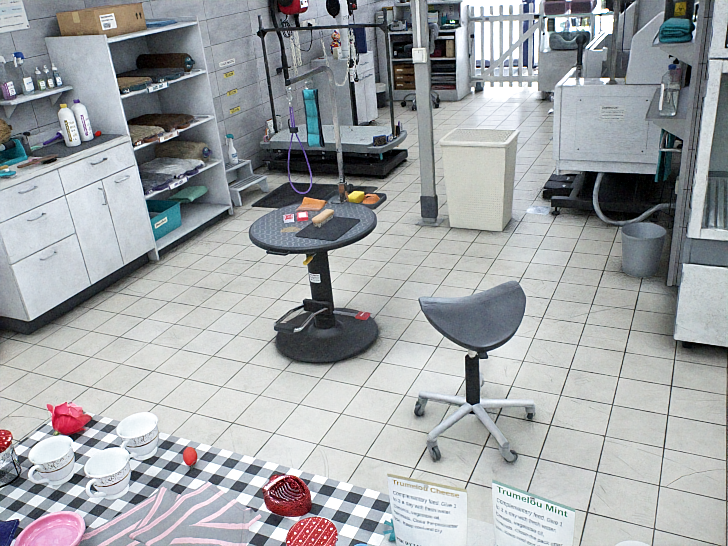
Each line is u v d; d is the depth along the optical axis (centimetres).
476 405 262.6
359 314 329.2
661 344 311.8
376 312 363.0
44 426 162.3
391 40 812.5
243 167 565.6
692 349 306.0
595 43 469.0
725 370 289.9
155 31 428.2
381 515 127.5
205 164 489.0
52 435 155.1
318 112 304.1
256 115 619.1
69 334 371.9
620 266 385.5
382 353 326.2
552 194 486.5
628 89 407.4
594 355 308.7
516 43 795.4
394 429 274.6
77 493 140.3
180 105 498.1
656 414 268.4
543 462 250.0
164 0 499.9
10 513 136.8
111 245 412.8
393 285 389.7
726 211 291.2
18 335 376.2
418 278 394.9
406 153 602.8
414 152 629.5
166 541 125.7
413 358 319.9
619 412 271.5
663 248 401.3
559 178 501.8
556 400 281.9
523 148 609.6
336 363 322.0
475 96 822.4
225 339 351.7
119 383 323.4
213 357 336.9
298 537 111.6
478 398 262.8
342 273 410.2
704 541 212.3
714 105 254.8
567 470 245.2
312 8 684.5
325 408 291.2
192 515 130.2
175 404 303.8
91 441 155.5
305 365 322.9
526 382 295.0
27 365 346.1
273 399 300.5
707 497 228.1
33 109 412.4
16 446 156.3
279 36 625.6
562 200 456.3
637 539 215.3
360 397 296.1
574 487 237.5
